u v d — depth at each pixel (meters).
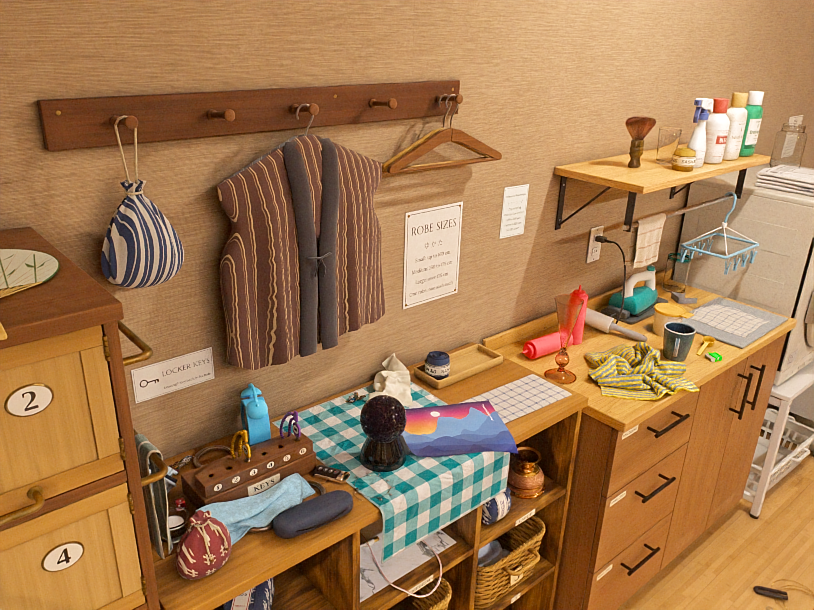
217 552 1.157
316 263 1.465
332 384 1.732
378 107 1.534
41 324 0.810
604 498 1.868
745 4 2.489
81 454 0.911
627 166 2.085
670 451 2.056
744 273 2.533
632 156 2.047
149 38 1.189
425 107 1.624
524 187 1.985
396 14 1.509
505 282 2.070
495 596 1.828
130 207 1.181
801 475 2.985
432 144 1.605
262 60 1.338
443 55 1.633
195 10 1.225
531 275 2.146
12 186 1.122
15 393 0.828
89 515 0.943
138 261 1.205
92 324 0.850
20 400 0.834
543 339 2.056
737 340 2.199
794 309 2.430
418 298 1.838
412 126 1.639
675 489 2.185
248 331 1.422
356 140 1.545
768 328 2.294
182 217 1.331
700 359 2.087
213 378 1.491
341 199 1.461
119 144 1.154
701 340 2.213
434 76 1.635
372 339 1.775
